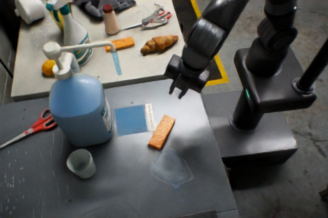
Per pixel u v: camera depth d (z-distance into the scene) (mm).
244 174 1794
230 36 2487
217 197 757
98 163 819
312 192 1725
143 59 1041
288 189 1737
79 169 806
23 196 770
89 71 1015
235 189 1743
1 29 1262
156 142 834
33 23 1163
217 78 2229
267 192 1730
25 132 867
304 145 1896
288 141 1585
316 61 1007
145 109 919
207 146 840
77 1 1189
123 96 950
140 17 1171
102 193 771
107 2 1157
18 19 1260
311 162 1829
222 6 576
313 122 1990
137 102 935
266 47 1062
